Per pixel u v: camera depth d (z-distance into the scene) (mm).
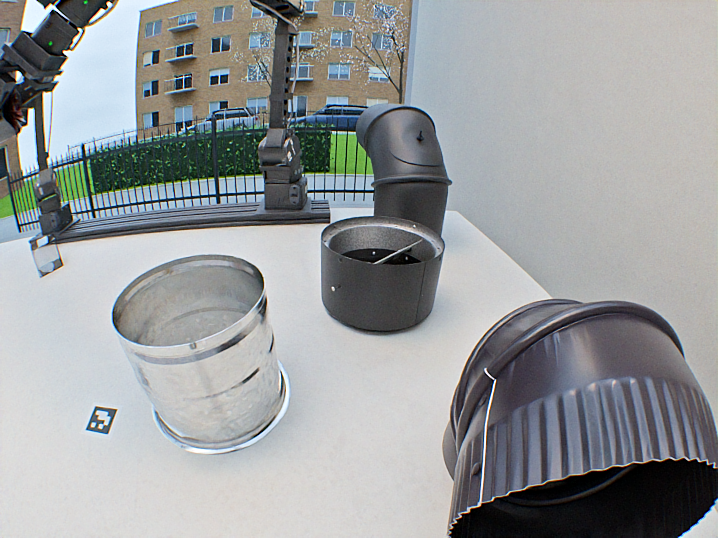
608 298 699
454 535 128
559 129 820
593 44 564
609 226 682
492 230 1320
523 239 1099
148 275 283
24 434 184
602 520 134
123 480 201
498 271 633
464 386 222
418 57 2023
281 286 529
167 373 206
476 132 1367
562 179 851
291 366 376
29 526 99
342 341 424
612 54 514
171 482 218
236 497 223
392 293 399
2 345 280
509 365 152
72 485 170
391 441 296
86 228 661
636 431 73
